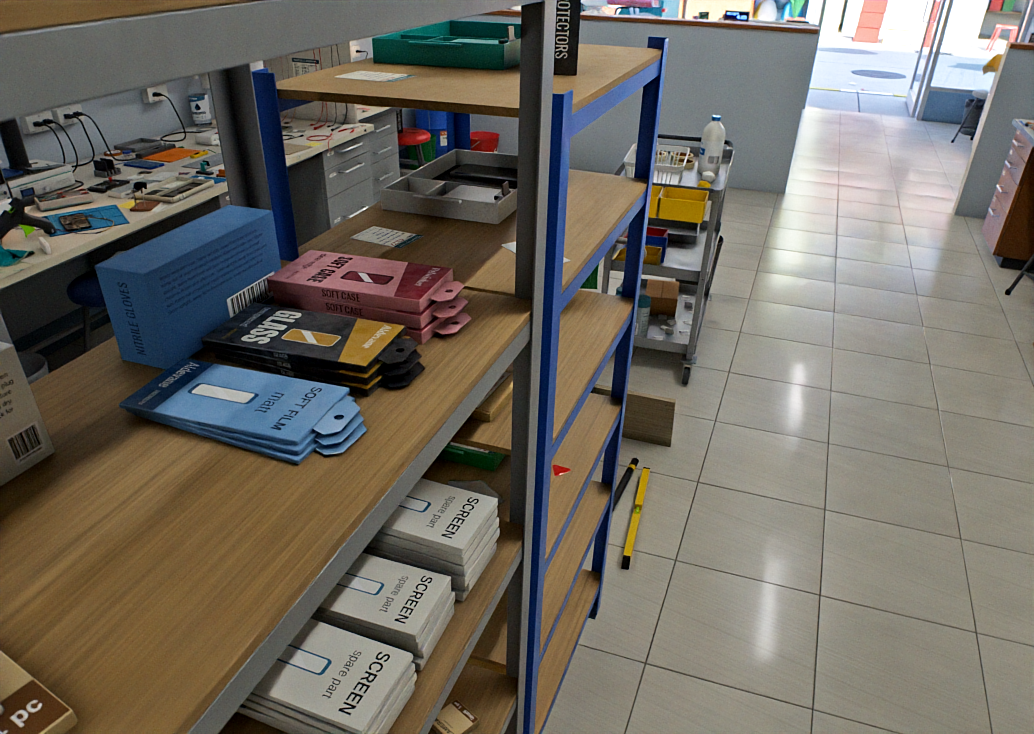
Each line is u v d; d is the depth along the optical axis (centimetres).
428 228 117.8
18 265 217.9
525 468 105.7
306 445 64.1
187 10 31.8
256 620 48.7
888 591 214.7
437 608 91.2
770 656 195.0
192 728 43.2
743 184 548.5
